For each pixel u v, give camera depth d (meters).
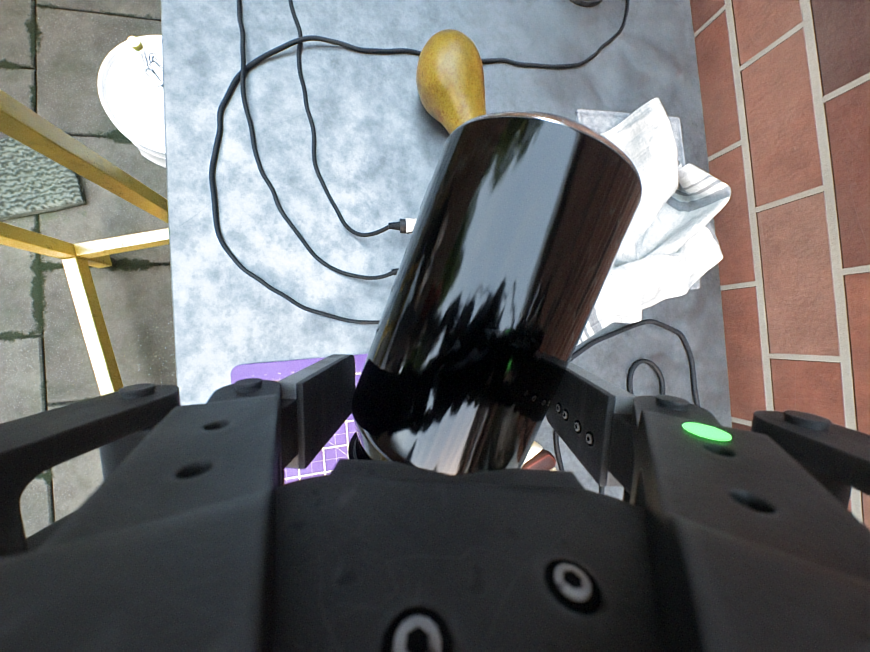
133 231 0.924
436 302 0.071
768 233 0.400
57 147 0.447
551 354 0.072
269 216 0.289
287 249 0.292
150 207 0.661
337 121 0.307
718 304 0.426
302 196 0.297
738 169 0.427
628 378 0.379
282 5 0.298
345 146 0.308
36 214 0.869
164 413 0.052
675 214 0.396
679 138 0.414
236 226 0.282
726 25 0.425
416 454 0.072
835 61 0.328
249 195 0.285
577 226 0.065
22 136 0.413
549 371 0.074
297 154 0.297
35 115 0.418
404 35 0.328
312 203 0.299
